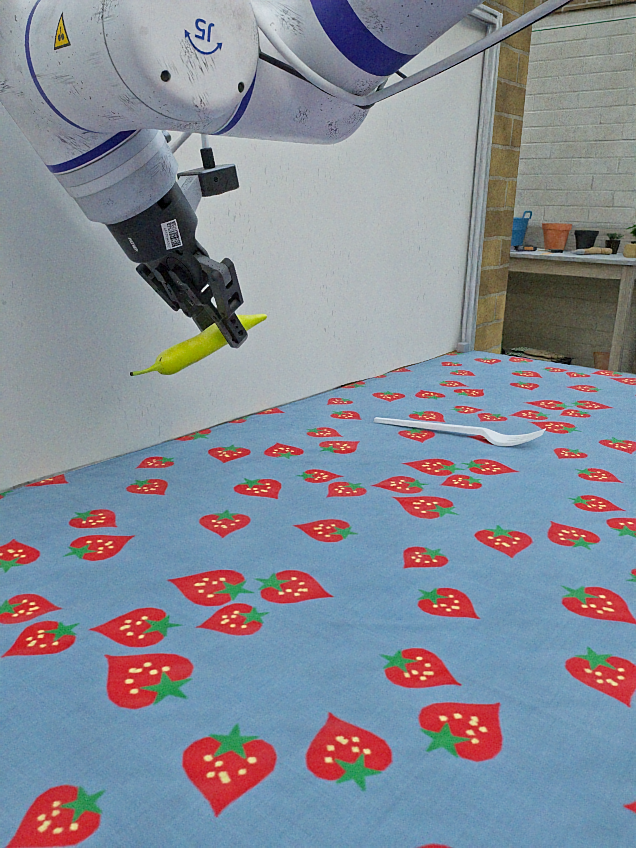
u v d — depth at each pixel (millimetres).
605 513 691
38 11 485
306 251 1007
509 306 3900
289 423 947
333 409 1014
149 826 338
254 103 520
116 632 488
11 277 682
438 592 546
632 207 3408
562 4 431
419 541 627
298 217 977
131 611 513
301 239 992
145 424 839
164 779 366
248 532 637
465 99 1264
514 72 1787
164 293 734
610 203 3465
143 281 798
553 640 489
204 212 851
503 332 3955
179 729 400
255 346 965
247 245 914
